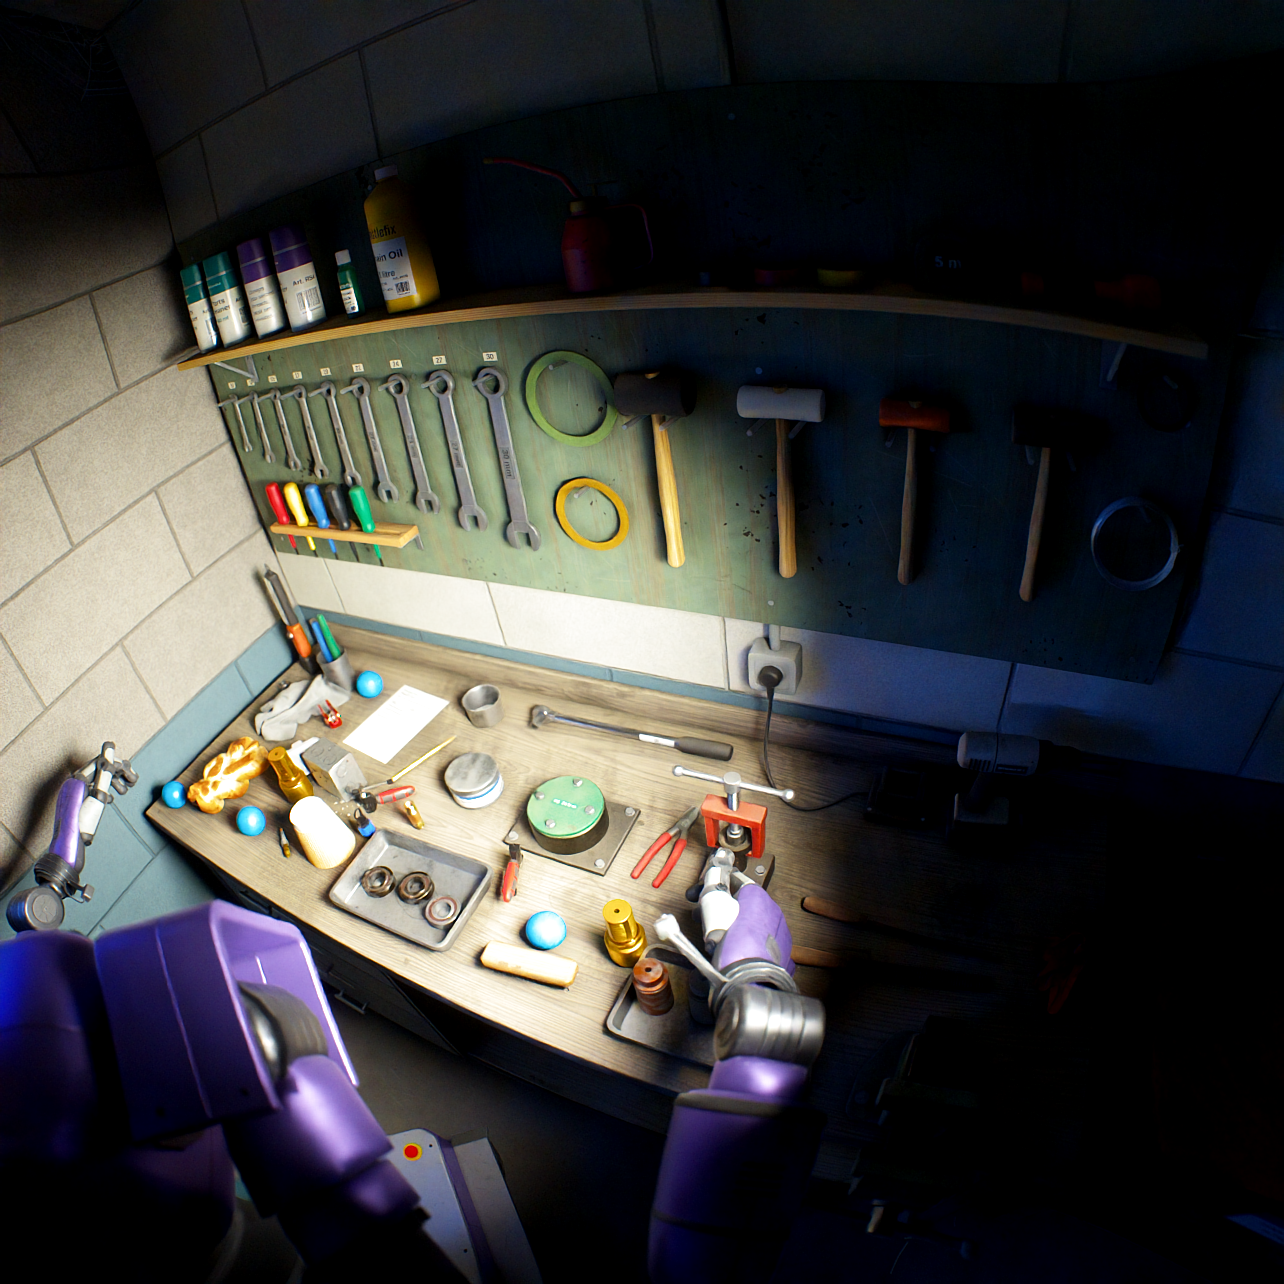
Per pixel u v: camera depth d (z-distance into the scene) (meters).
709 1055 0.887
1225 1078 0.668
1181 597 0.847
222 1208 0.443
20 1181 0.318
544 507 1.225
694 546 1.143
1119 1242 1.075
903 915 1.019
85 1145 0.350
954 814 1.085
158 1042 0.395
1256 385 0.633
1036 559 0.851
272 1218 0.729
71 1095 0.361
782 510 0.993
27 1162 0.323
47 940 0.438
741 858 1.065
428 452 1.262
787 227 0.787
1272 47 0.475
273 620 1.777
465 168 0.893
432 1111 1.593
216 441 1.516
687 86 0.741
